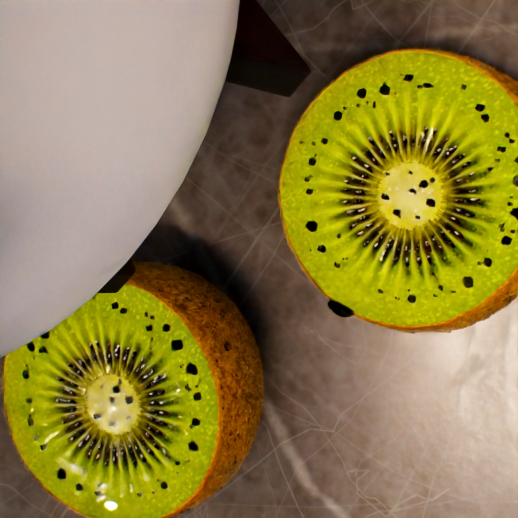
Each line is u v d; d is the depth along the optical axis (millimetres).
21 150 92
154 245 255
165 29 99
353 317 244
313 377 247
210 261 252
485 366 238
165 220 254
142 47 97
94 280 115
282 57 133
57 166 96
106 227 107
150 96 100
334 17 242
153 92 101
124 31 95
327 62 243
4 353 122
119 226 109
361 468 245
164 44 99
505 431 237
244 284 250
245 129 248
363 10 241
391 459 244
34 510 265
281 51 135
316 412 247
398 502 244
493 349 237
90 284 115
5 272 102
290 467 249
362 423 245
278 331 249
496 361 237
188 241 253
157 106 102
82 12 91
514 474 237
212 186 251
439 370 240
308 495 249
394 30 239
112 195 104
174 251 254
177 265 254
